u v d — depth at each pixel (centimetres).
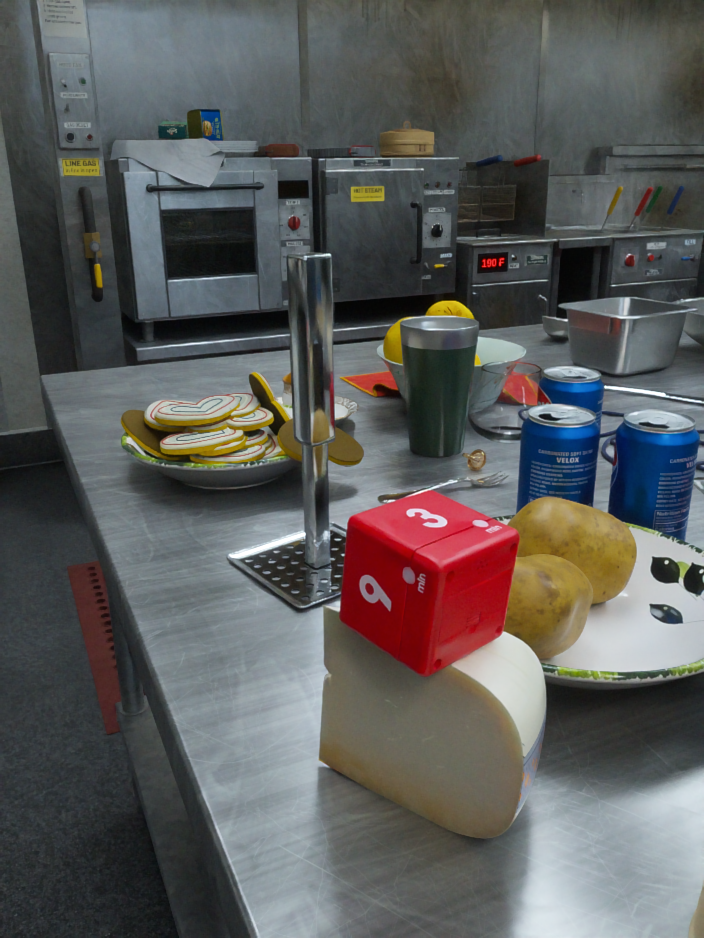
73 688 197.5
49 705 191.3
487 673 37.7
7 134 307.3
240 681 53.1
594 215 403.6
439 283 318.0
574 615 49.4
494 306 325.7
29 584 247.9
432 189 304.4
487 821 39.1
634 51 406.2
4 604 236.6
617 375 128.2
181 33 320.7
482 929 35.6
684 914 36.1
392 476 88.1
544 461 66.2
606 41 398.1
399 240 300.0
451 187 307.3
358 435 101.8
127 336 292.6
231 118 338.3
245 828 41.2
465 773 39.1
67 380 131.0
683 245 355.6
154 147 263.0
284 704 50.7
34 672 204.1
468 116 380.9
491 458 93.1
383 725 41.6
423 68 364.9
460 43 368.3
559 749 46.5
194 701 51.2
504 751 37.4
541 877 38.1
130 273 269.7
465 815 39.9
